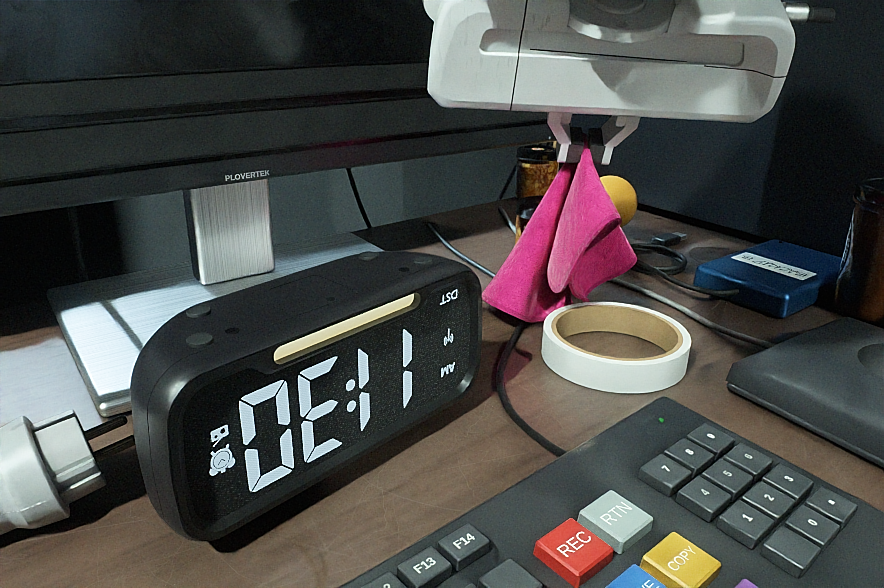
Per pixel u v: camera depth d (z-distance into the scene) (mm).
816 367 382
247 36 445
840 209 591
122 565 281
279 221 1056
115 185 429
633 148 747
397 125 531
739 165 655
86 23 390
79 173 415
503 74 391
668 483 293
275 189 1035
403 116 531
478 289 364
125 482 330
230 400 267
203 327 280
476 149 585
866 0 536
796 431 378
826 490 294
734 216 672
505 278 474
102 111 409
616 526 269
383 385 333
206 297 506
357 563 285
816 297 534
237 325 282
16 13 369
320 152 503
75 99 399
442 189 1242
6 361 437
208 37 432
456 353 370
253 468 286
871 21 537
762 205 647
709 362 451
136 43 409
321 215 1100
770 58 368
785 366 388
